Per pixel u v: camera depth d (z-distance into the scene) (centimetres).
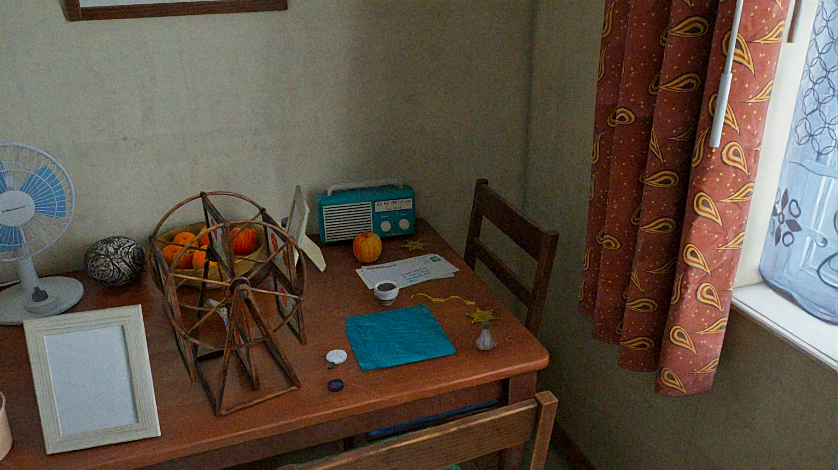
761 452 125.0
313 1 159.6
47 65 145.2
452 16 173.4
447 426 88.5
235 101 162.8
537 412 93.6
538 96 186.2
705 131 100.0
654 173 111.6
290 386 117.6
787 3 92.8
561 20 168.4
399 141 182.8
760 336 120.8
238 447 114.4
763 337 120.1
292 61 163.7
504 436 93.5
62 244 162.2
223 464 114.8
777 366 118.0
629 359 127.9
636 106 116.3
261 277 158.8
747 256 126.7
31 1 139.2
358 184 171.5
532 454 97.7
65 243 162.3
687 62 102.3
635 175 121.4
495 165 196.9
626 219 125.1
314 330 136.5
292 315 114.0
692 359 117.8
